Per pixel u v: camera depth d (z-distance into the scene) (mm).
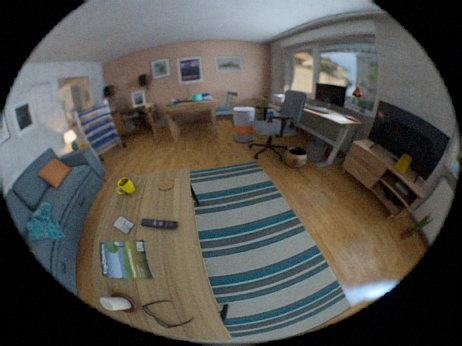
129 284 128
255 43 2059
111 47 939
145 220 436
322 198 961
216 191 1156
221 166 1513
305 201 969
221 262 552
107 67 1567
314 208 882
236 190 1158
